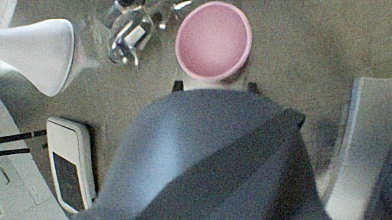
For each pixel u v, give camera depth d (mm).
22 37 182
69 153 218
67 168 227
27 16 266
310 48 149
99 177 238
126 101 209
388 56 128
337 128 148
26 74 202
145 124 53
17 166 926
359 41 132
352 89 138
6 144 953
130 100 208
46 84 223
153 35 192
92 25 217
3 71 310
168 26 187
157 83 196
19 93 301
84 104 231
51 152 237
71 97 239
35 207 873
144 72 199
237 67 136
